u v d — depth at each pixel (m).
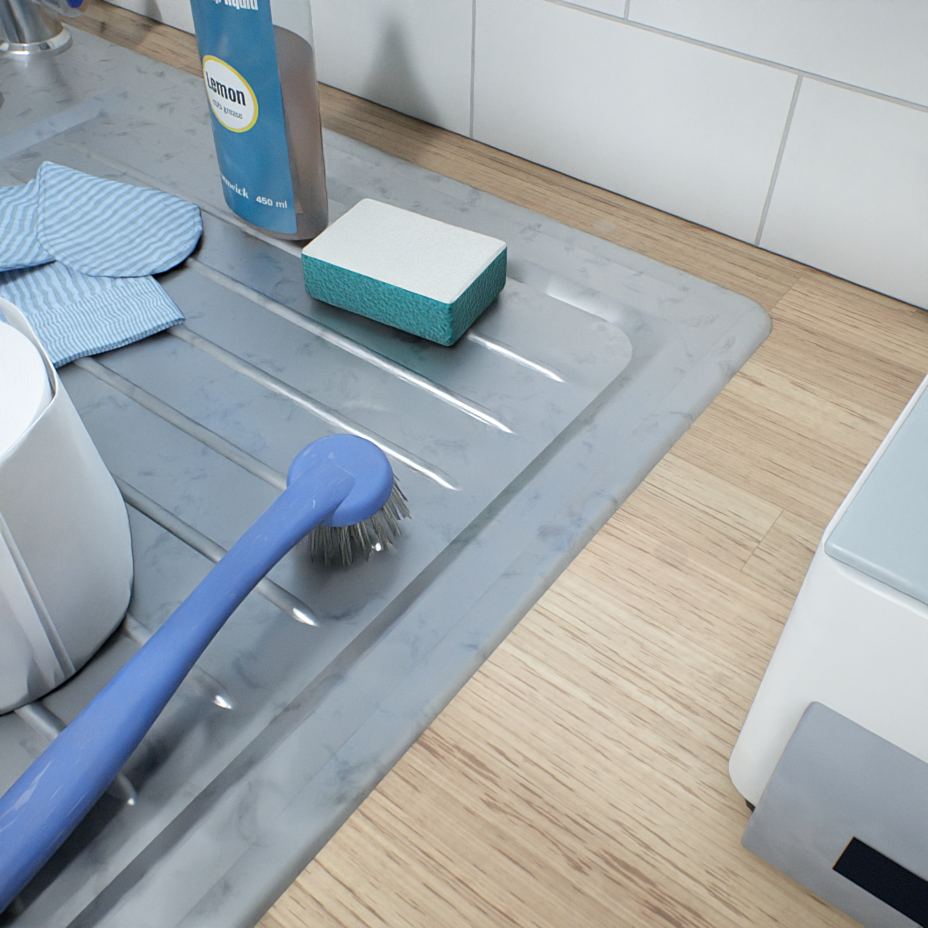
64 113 0.662
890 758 0.265
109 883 0.314
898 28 0.453
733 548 0.408
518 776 0.337
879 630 0.244
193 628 0.340
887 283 0.527
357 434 0.456
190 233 0.560
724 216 0.563
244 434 0.457
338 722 0.347
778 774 0.283
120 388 0.476
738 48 0.503
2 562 0.312
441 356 0.499
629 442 0.447
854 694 0.263
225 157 0.550
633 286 0.532
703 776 0.338
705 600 0.390
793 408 0.469
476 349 0.503
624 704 0.357
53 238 0.542
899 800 0.264
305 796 0.327
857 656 0.254
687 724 0.351
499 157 0.632
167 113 0.666
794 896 0.310
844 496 0.430
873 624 0.244
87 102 0.672
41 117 0.656
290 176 0.535
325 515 0.376
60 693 0.361
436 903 0.307
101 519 0.354
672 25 0.518
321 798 0.326
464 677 0.361
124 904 0.303
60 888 0.313
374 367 0.492
